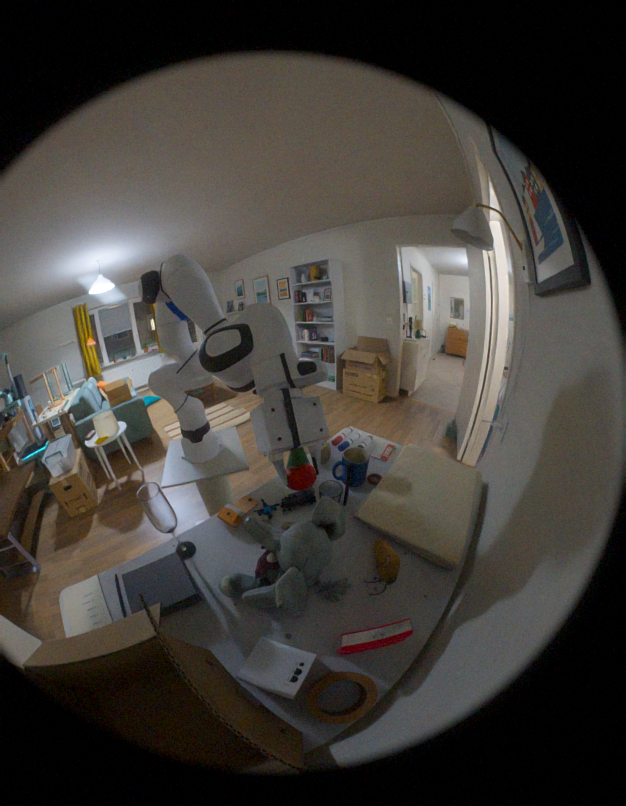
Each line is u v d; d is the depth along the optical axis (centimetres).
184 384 72.5
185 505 153.2
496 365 105.0
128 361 423.7
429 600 26.0
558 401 12.8
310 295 314.3
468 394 156.0
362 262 242.7
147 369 450.5
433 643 17.1
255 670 16.6
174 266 43.2
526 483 19.3
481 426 128.0
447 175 59.1
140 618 19.8
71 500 129.7
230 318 533.7
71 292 255.2
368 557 40.1
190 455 84.1
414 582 31.1
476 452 136.0
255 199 155.4
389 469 60.1
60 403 193.2
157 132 36.2
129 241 179.1
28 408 181.9
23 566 66.2
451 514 40.0
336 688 15.1
